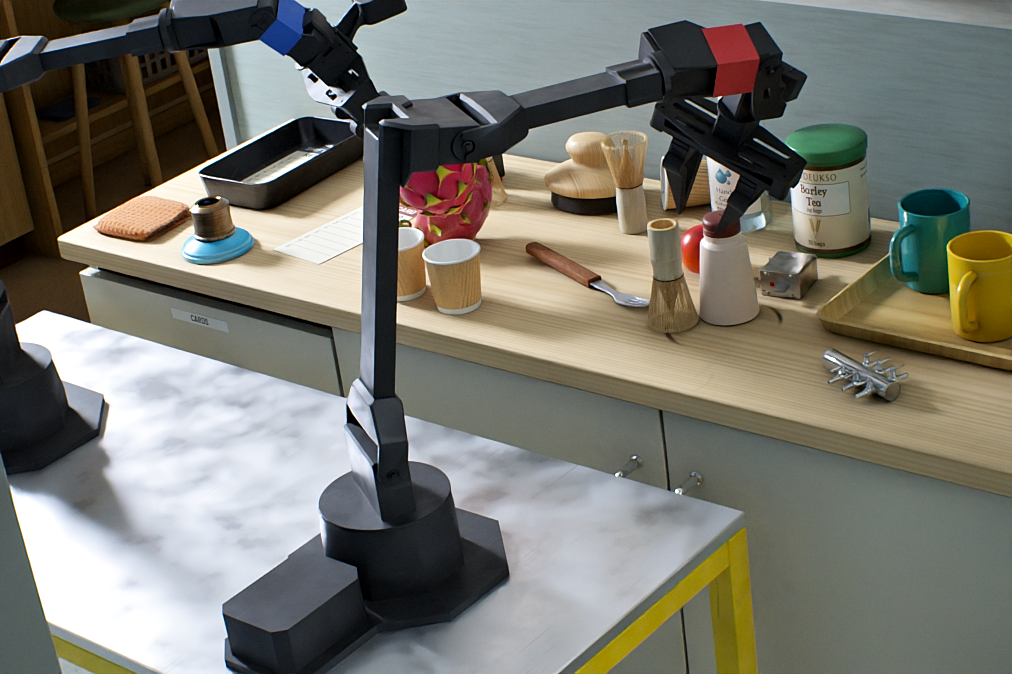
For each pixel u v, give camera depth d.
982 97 2.114
